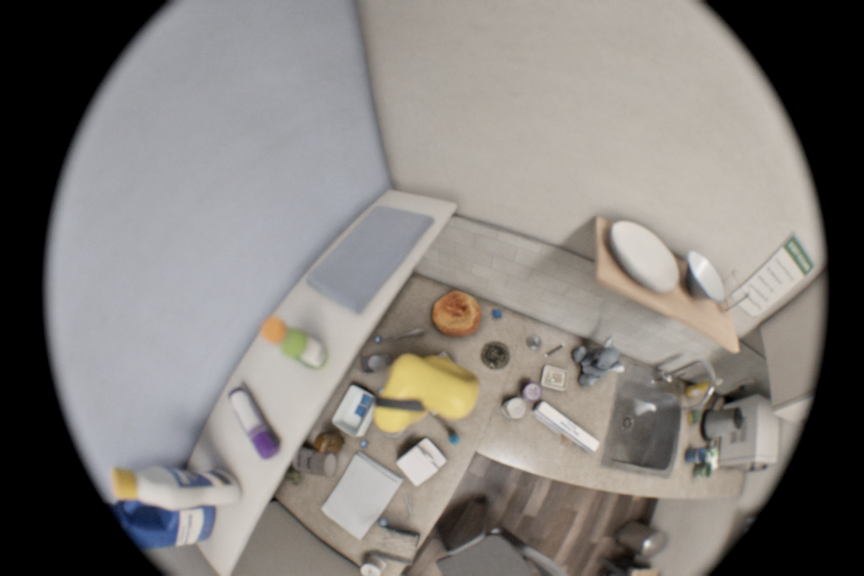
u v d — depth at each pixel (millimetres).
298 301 475
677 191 274
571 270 626
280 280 457
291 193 400
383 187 686
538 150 413
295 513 492
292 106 296
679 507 455
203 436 272
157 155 119
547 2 143
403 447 680
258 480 244
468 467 1272
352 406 767
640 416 727
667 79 135
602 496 946
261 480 245
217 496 162
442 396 355
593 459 564
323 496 554
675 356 587
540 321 922
